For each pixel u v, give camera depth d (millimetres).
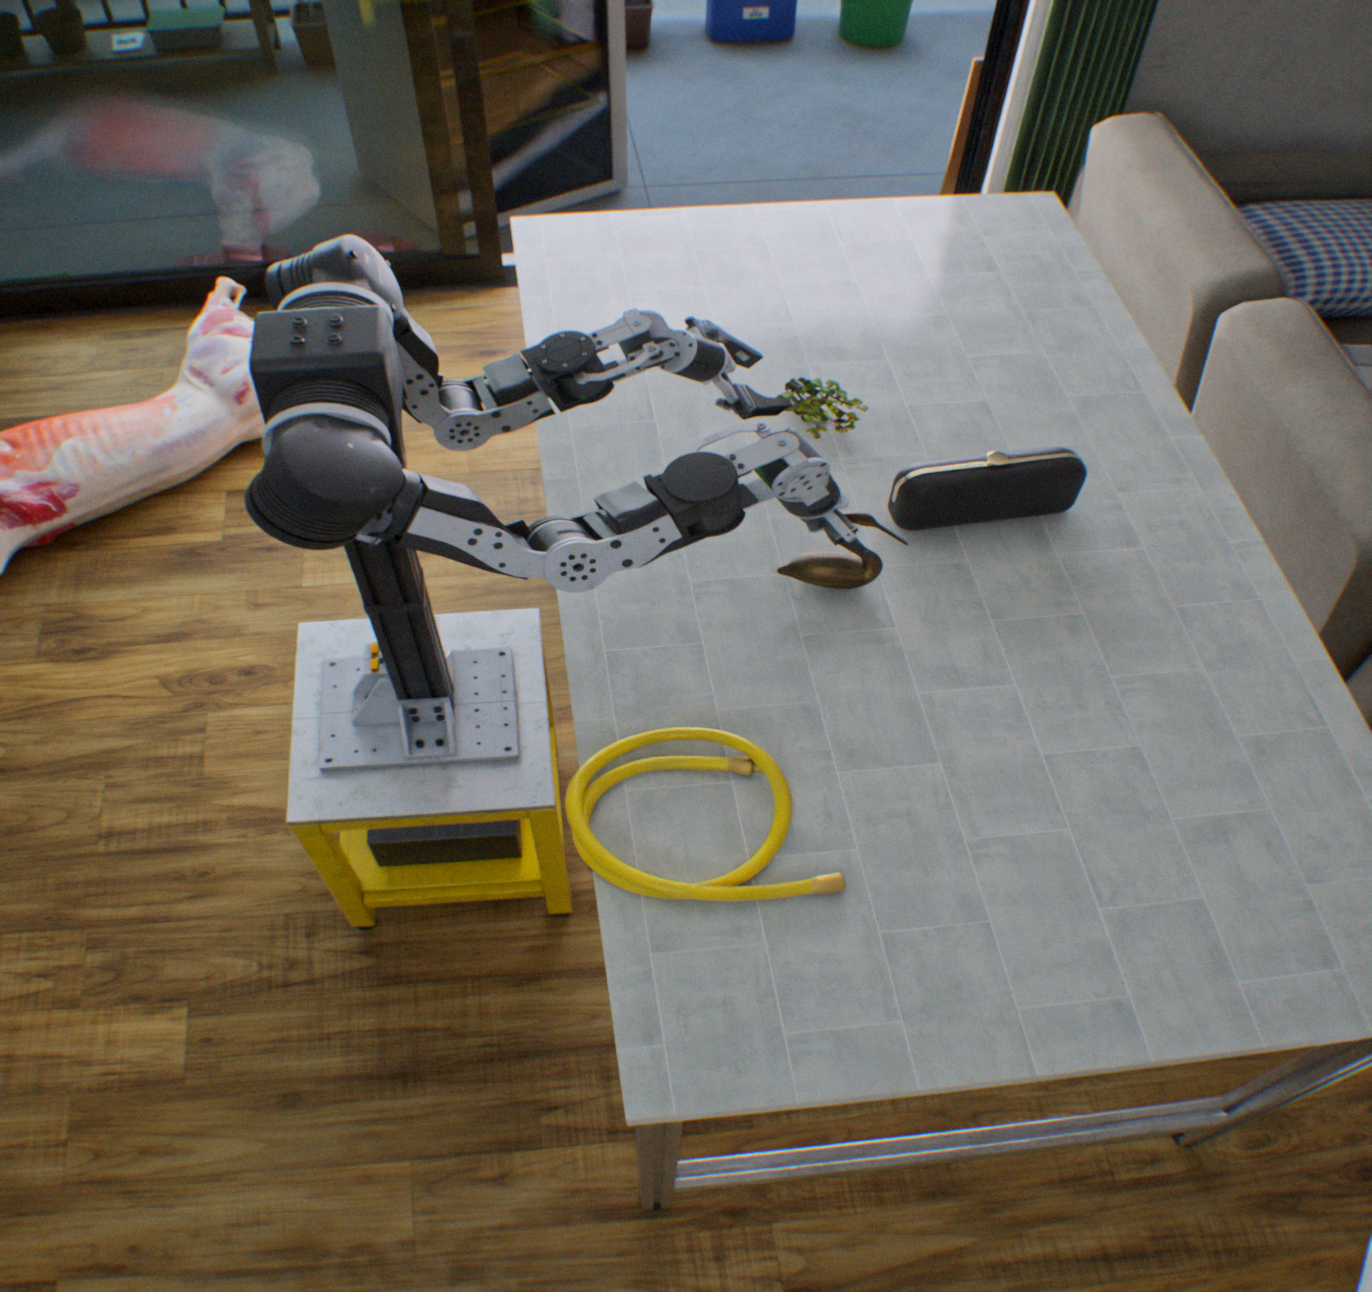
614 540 1210
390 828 1929
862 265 1899
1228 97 2738
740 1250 1773
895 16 3797
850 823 1318
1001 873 1282
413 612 1561
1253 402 1975
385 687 1693
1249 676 1433
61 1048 1952
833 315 1825
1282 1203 1802
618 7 2900
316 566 2566
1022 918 1252
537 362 1440
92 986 2017
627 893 1270
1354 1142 1855
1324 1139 1860
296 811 1704
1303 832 1309
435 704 1732
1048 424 1687
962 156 3008
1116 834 1309
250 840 2184
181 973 2033
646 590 1510
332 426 1133
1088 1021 1185
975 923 1249
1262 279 2048
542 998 2012
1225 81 2700
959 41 3920
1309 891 1266
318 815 1701
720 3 3777
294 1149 1861
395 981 2028
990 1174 1838
